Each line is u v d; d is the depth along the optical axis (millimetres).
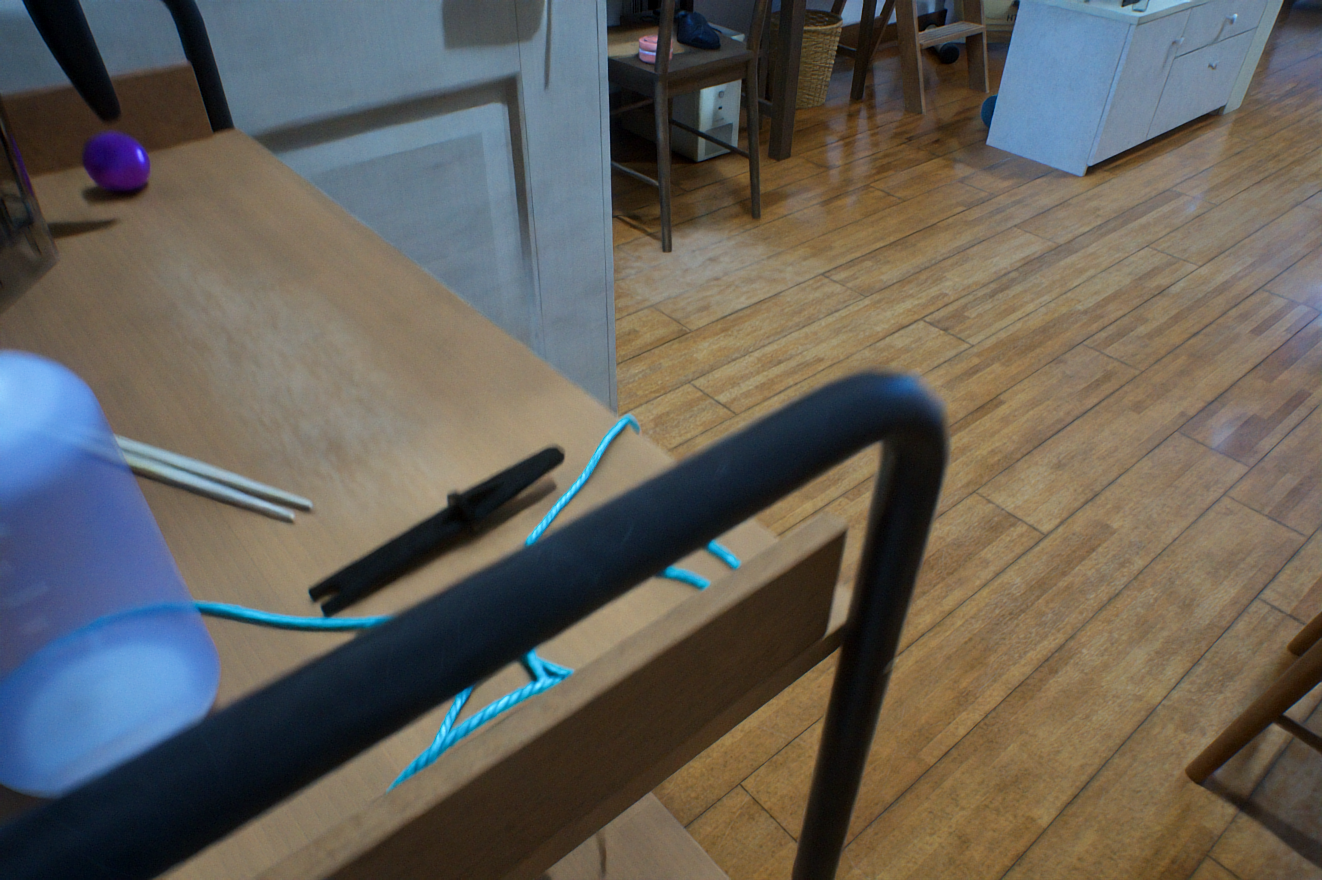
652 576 215
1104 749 1288
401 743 321
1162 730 1314
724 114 2905
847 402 246
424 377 496
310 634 358
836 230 2575
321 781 309
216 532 401
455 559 390
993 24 3844
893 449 285
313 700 170
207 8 839
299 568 385
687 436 1833
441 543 387
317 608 368
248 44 876
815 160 2977
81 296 558
